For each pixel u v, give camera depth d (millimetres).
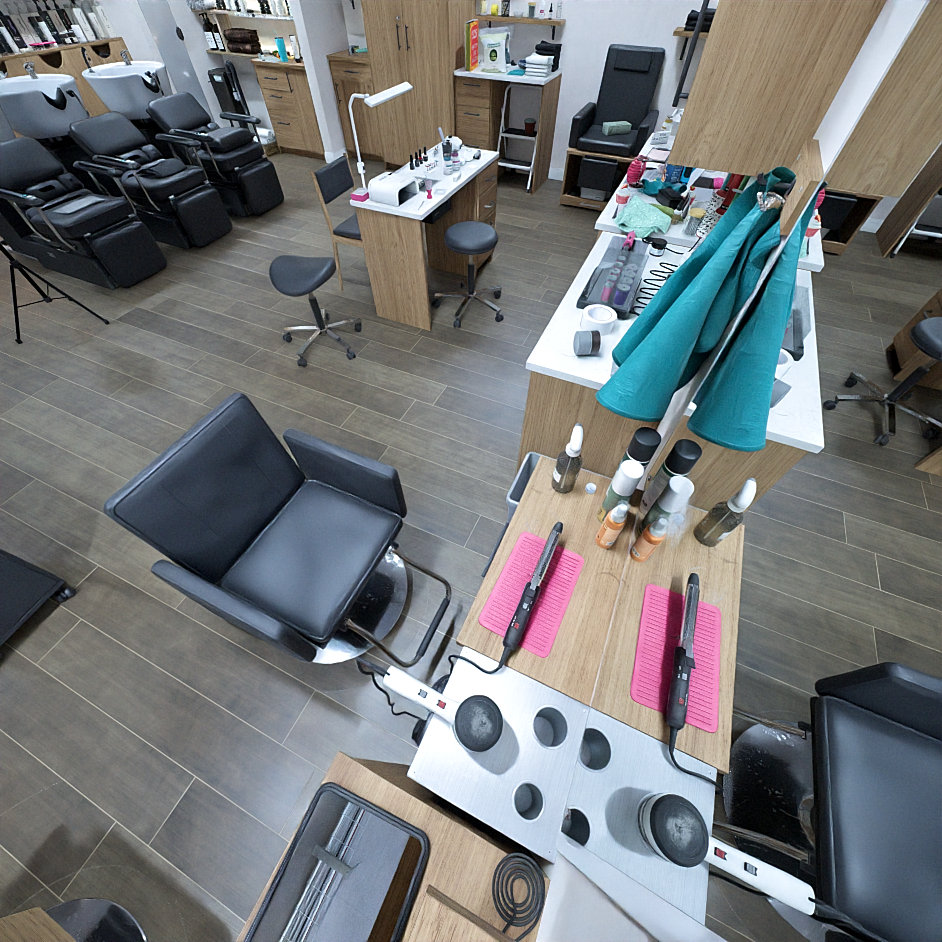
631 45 3596
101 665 1596
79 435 2307
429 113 4170
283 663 1603
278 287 2338
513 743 743
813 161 600
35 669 1587
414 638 1660
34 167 2959
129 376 2607
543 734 876
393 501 1469
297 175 4673
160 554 1876
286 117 4737
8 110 3189
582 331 1286
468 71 3845
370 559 1379
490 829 867
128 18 4169
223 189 3861
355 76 4337
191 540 1239
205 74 4841
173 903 1210
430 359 2717
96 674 1577
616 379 859
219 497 1286
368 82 4328
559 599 898
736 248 678
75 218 2850
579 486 1081
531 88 3950
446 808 795
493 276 3358
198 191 3461
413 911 616
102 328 2912
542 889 629
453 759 728
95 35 4320
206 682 1562
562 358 1320
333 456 1407
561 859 621
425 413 2419
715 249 766
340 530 1431
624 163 4228
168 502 1151
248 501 1393
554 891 598
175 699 1527
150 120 3987
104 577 1810
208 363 2686
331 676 1575
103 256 2975
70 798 1354
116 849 1280
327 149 4811
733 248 680
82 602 1743
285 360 2707
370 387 2552
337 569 1345
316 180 2628
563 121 4226
